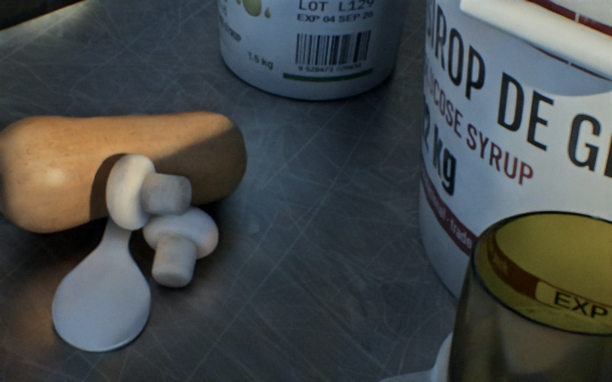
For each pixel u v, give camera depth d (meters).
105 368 0.766
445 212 0.805
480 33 0.719
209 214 0.864
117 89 0.950
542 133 0.714
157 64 0.974
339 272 0.834
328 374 0.774
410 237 0.861
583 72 0.681
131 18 1.013
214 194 0.851
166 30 1.005
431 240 0.834
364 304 0.816
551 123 0.708
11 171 0.797
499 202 0.757
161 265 0.802
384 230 0.864
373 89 0.970
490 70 0.723
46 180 0.794
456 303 0.822
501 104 0.725
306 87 0.948
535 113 0.711
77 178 0.801
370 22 0.927
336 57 0.935
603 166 0.704
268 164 0.903
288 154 0.912
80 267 0.805
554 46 0.661
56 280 0.813
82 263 0.809
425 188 0.832
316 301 0.815
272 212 0.869
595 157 0.704
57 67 0.964
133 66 0.971
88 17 1.010
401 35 1.021
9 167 0.798
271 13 0.919
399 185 0.897
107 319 0.776
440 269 0.830
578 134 0.701
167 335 0.787
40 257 0.826
